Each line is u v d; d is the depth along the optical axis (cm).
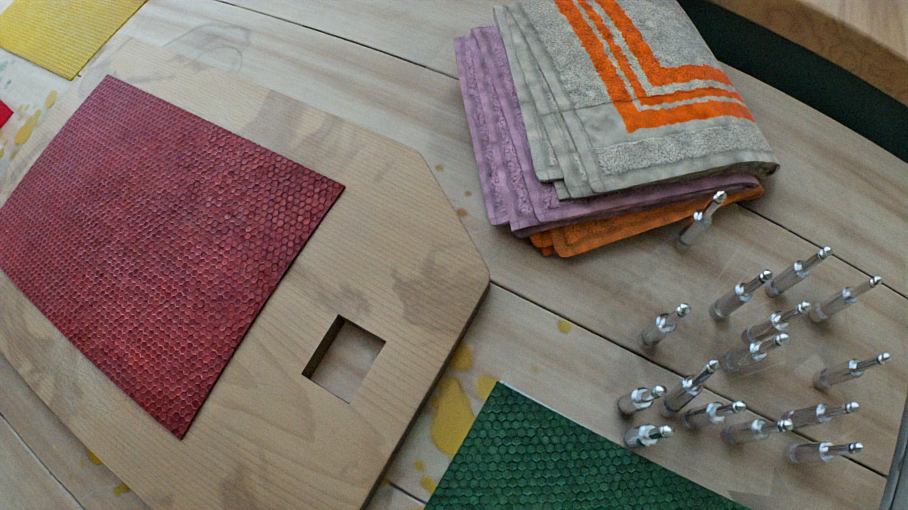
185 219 33.3
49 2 48.3
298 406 28.7
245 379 29.3
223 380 29.3
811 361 30.8
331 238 32.7
